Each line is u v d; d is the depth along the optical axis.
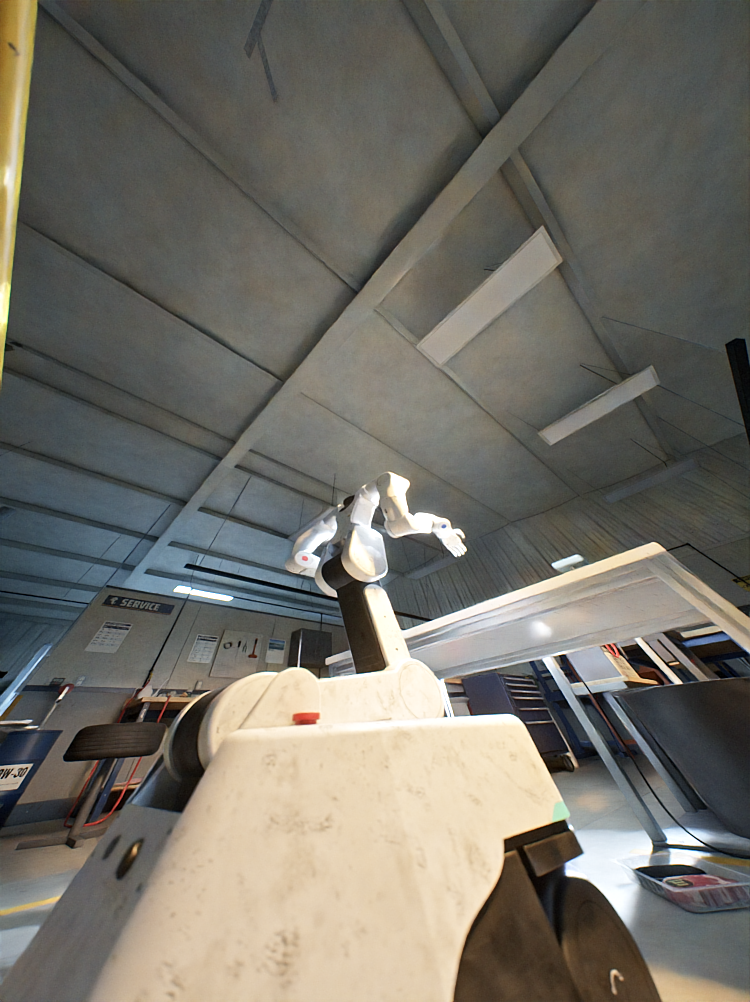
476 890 0.292
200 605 4.281
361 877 0.273
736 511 4.125
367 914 0.254
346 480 5.330
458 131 2.186
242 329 3.235
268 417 3.706
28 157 2.218
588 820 1.207
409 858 0.291
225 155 2.258
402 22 1.842
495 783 0.396
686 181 2.380
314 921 0.245
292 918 0.244
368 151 2.222
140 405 3.855
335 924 0.246
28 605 7.127
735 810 0.895
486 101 1.991
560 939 0.315
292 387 3.376
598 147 2.229
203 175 2.338
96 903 0.288
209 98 2.033
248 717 0.397
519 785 0.409
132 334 3.247
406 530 0.949
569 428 3.279
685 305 3.107
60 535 5.612
